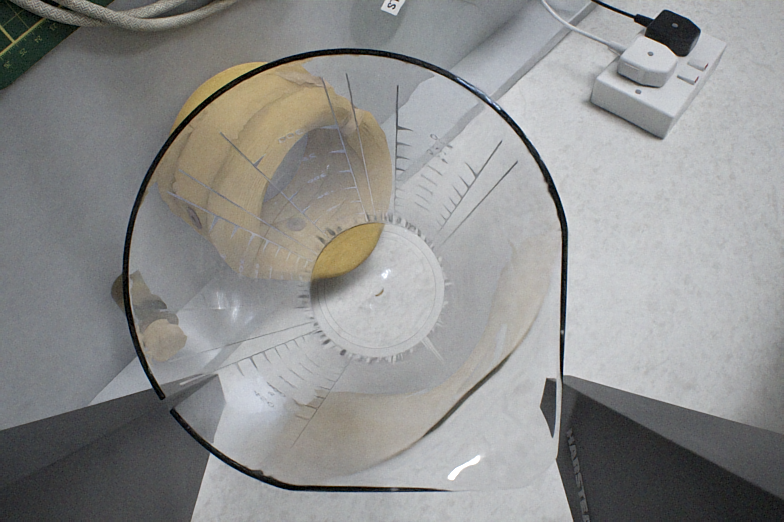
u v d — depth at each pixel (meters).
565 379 0.104
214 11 0.280
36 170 0.260
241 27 0.308
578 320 0.381
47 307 0.316
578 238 0.416
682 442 0.058
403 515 0.335
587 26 0.545
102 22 0.234
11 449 0.054
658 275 0.386
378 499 0.343
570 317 0.384
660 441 0.062
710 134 0.444
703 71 0.442
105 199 0.307
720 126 0.446
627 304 0.380
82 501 0.057
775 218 0.390
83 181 0.287
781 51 0.482
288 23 0.333
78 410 0.075
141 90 0.283
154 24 0.254
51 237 0.291
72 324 0.341
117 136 0.288
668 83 0.442
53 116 0.251
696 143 0.441
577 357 0.367
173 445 0.086
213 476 0.370
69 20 0.220
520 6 0.545
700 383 0.339
